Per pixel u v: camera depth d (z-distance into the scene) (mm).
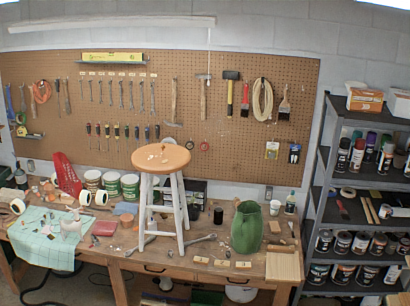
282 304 2064
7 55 2347
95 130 2499
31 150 2691
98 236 2155
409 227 1927
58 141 2601
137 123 2417
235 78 2108
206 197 2532
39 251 2012
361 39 1938
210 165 2466
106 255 2018
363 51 1967
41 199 2493
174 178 1846
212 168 2474
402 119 1742
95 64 2274
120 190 2584
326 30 1957
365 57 1980
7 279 2537
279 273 1876
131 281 2932
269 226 2279
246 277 1904
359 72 2028
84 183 2734
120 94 2296
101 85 2335
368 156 2010
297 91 2135
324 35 1972
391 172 1926
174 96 2229
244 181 2478
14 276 2592
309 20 1951
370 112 1808
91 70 2298
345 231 2199
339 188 2363
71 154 2632
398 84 2008
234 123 2300
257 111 2162
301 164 2347
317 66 2044
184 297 2548
